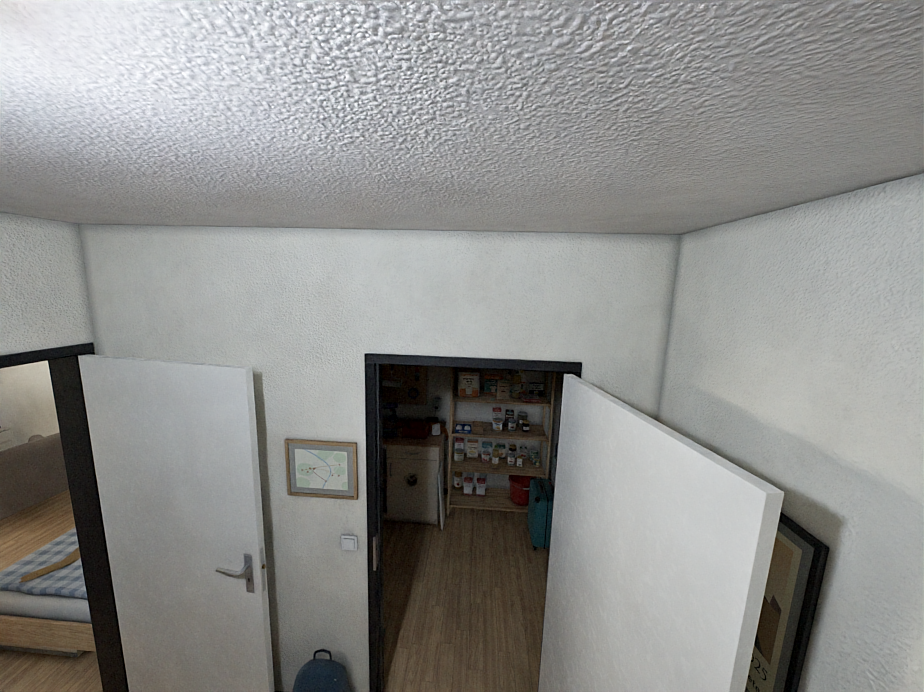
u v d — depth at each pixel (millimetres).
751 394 1040
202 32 333
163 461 1625
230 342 1659
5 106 493
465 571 2918
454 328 1571
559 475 1570
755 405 1023
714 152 584
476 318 1557
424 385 3795
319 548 1807
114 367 1589
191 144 613
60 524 3334
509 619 2508
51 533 3215
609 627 1169
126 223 1553
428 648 2292
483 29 319
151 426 1605
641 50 341
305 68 385
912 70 360
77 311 1629
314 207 1107
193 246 1596
